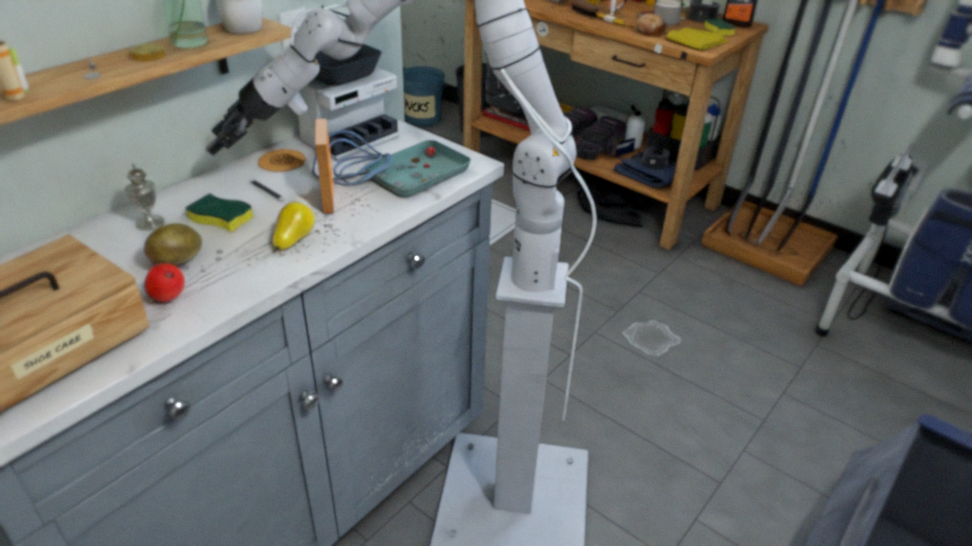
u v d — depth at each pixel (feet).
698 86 8.354
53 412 3.251
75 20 3.998
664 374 7.768
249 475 4.575
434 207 4.811
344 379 4.947
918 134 8.558
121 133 4.459
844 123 9.040
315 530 5.391
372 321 4.897
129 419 3.668
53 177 4.247
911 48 8.213
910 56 8.254
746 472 6.759
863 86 8.711
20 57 3.861
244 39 4.433
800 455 6.939
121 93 4.359
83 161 4.346
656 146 10.161
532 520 6.231
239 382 4.145
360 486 5.674
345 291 4.581
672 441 7.030
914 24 8.091
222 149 5.069
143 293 3.944
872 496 5.129
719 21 8.846
